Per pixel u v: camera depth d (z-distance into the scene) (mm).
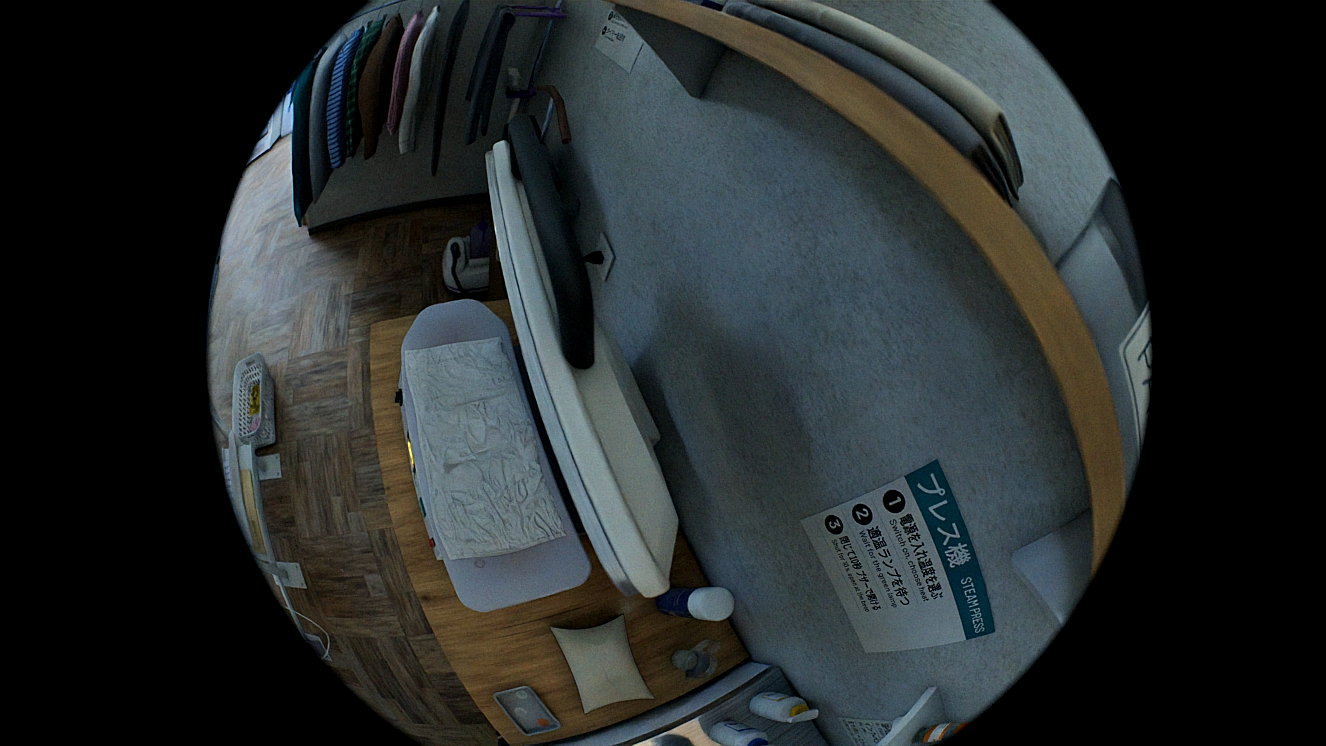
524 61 1452
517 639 508
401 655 699
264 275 1095
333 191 1340
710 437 644
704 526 713
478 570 473
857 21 117
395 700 498
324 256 1421
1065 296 60
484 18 1064
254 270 1040
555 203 235
